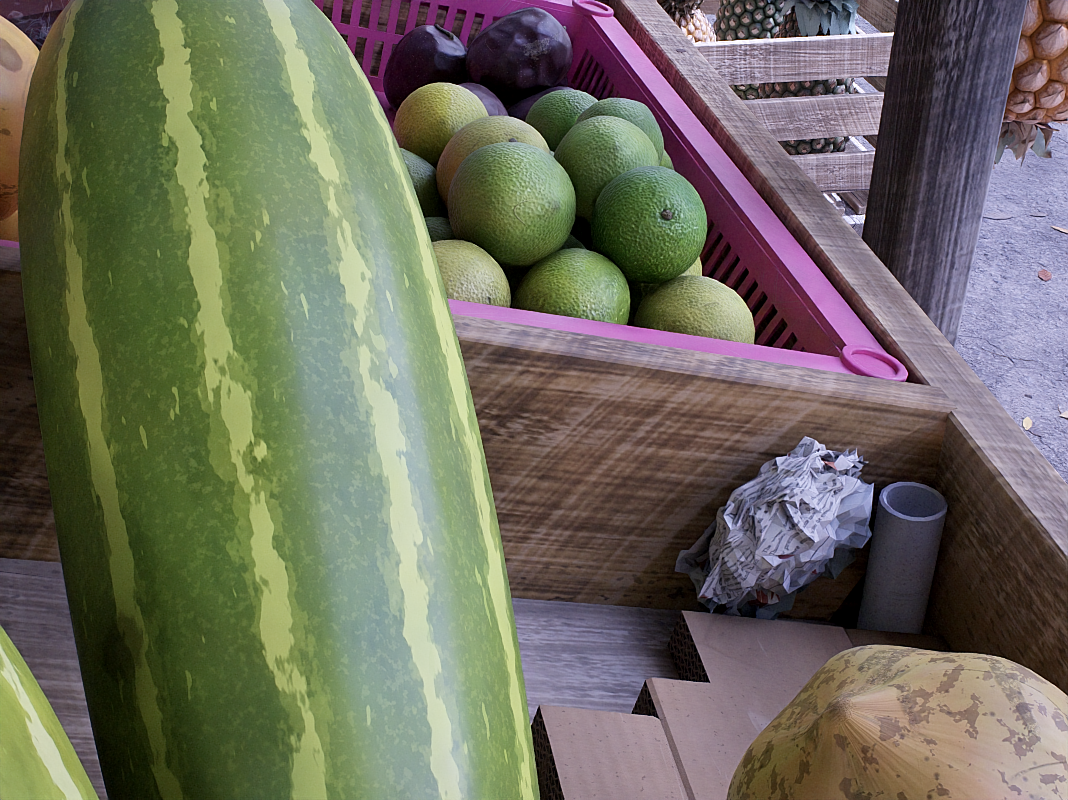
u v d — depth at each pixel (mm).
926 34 702
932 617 629
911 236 752
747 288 725
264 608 337
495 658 367
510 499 570
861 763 365
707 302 617
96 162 387
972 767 358
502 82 911
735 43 1751
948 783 355
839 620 647
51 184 397
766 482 568
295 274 374
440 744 341
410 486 364
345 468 356
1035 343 2241
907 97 729
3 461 511
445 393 393
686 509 592
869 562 611
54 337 383
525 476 565
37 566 533
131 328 365
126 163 384
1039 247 2518
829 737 370
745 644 575
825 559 591
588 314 598
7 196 510
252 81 401
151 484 350
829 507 569
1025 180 2754
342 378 367
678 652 580
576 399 552
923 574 599
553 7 1006
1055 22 740
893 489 602
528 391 545
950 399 605
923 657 391
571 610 599
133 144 386
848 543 587
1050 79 762
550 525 581
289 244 377
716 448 579
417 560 356
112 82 397
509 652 375
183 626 338
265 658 333
